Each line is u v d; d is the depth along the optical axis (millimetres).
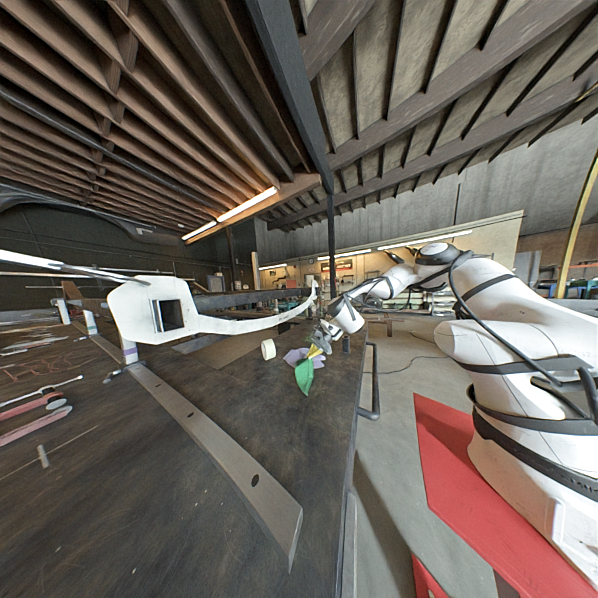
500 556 280
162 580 221
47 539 277
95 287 3945
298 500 258
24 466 386
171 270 5383
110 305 346
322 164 2517
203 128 2106
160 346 1005
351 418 388
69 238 3871
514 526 306
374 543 759
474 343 310
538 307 311
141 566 232
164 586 218
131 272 4584
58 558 258
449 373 1889
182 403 458
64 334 1587
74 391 620
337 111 4104
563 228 5783
